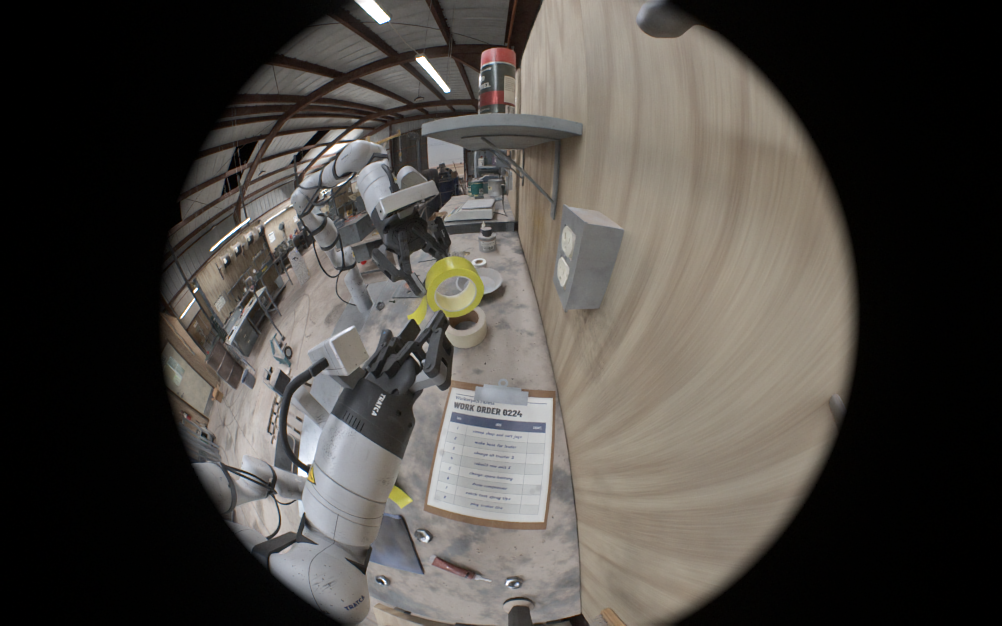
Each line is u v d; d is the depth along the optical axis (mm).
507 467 287
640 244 137
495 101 178
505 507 223
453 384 414
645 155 90
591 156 176
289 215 3066
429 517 189
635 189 122
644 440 118
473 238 950
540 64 166
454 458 294
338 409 93
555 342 434
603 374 217
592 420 233
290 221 3245
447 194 3898
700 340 78
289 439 401
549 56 111
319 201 6564
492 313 575
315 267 2949
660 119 50
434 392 399
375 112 3391
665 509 51
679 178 68
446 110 5629
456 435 330
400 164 7645
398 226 254
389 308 588
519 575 90
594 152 166
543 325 549
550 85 187
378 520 53
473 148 530
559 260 229
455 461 289
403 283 677
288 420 654
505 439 329
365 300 773
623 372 173
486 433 337
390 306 595
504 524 194
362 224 1832
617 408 176
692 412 73
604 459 179
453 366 450
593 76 76
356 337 101
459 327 536
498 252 837
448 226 1123
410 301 612
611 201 167
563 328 376
